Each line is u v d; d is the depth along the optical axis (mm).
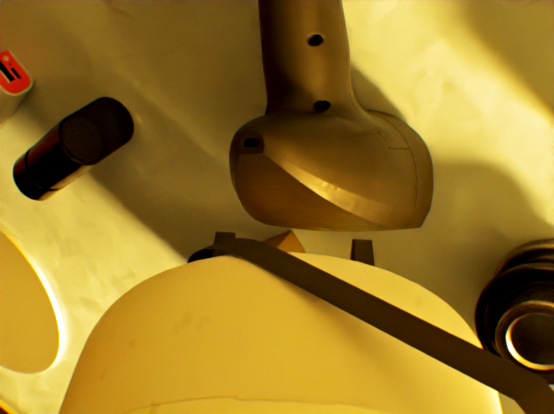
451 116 292
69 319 469
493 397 116
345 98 264
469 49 275
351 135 252
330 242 347
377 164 257
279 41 254
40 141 340
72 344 480
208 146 353
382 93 301
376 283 122
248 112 334
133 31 342
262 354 103
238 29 317
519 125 280
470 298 326
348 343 107
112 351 114
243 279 119
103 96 368
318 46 254
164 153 367
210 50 328
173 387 100
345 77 264
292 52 253
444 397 104
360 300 109
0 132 417
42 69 379
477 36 272
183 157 363
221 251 153
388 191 261
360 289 112
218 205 367
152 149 370
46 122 395
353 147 250
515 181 291
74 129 333
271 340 106
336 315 112
